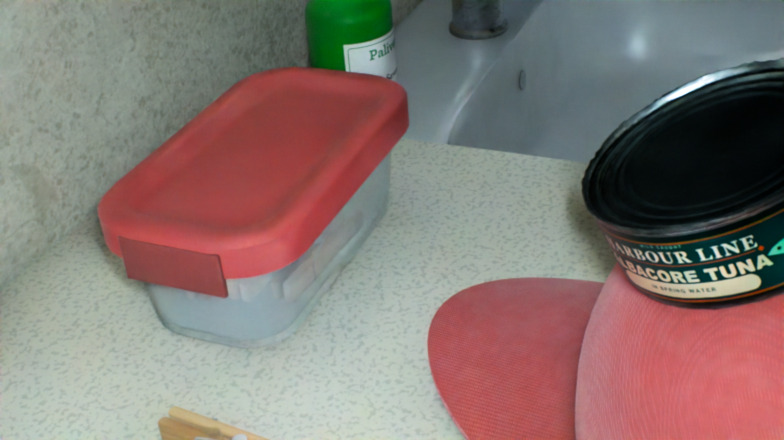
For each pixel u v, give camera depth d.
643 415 0.326
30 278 0.536
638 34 1.104
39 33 0.532
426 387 0.443
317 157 0.487
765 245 0.288
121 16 0.590
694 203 0.303
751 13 1.056
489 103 0.865
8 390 0.462
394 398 0.439
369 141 0.490
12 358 0.481
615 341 0.341
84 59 0.567
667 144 0.336
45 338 0.492
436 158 0.609
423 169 0.599
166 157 0.490
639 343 0.330
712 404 0.307
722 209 0.292
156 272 0.445
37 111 0.540
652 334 0.326
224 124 0.523
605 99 1.083
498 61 0.877
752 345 0.304
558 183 0.575
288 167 0.481
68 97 0.560
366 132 0.496
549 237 0.531
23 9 0.519
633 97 1.083
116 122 0.601
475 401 0.408
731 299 0.301
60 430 0.438
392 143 0.515
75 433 0.436
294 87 0.554
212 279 0.434
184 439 0.418
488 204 0.562
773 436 0.295
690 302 0.309
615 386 0.338
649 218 0.307
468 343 0.432
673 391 0.317
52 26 0.540
